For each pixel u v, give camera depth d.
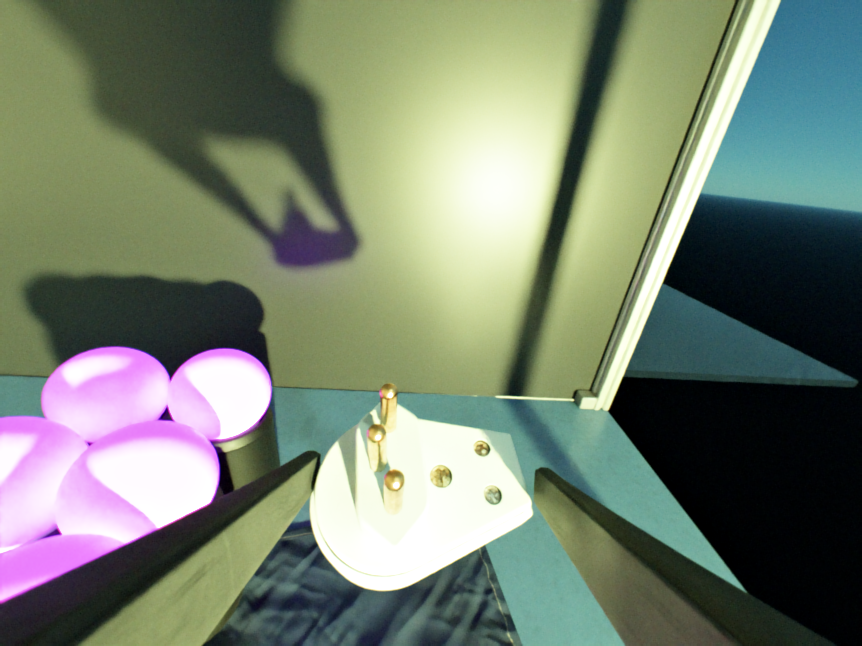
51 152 0.291
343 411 0.387
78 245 0.326
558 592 0.242
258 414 0.229
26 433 0.155
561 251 0.358
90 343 0.373
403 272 0.358
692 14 0.275
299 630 0.208
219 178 0.308
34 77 0.268
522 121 0.302
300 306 0.368
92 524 0.136
